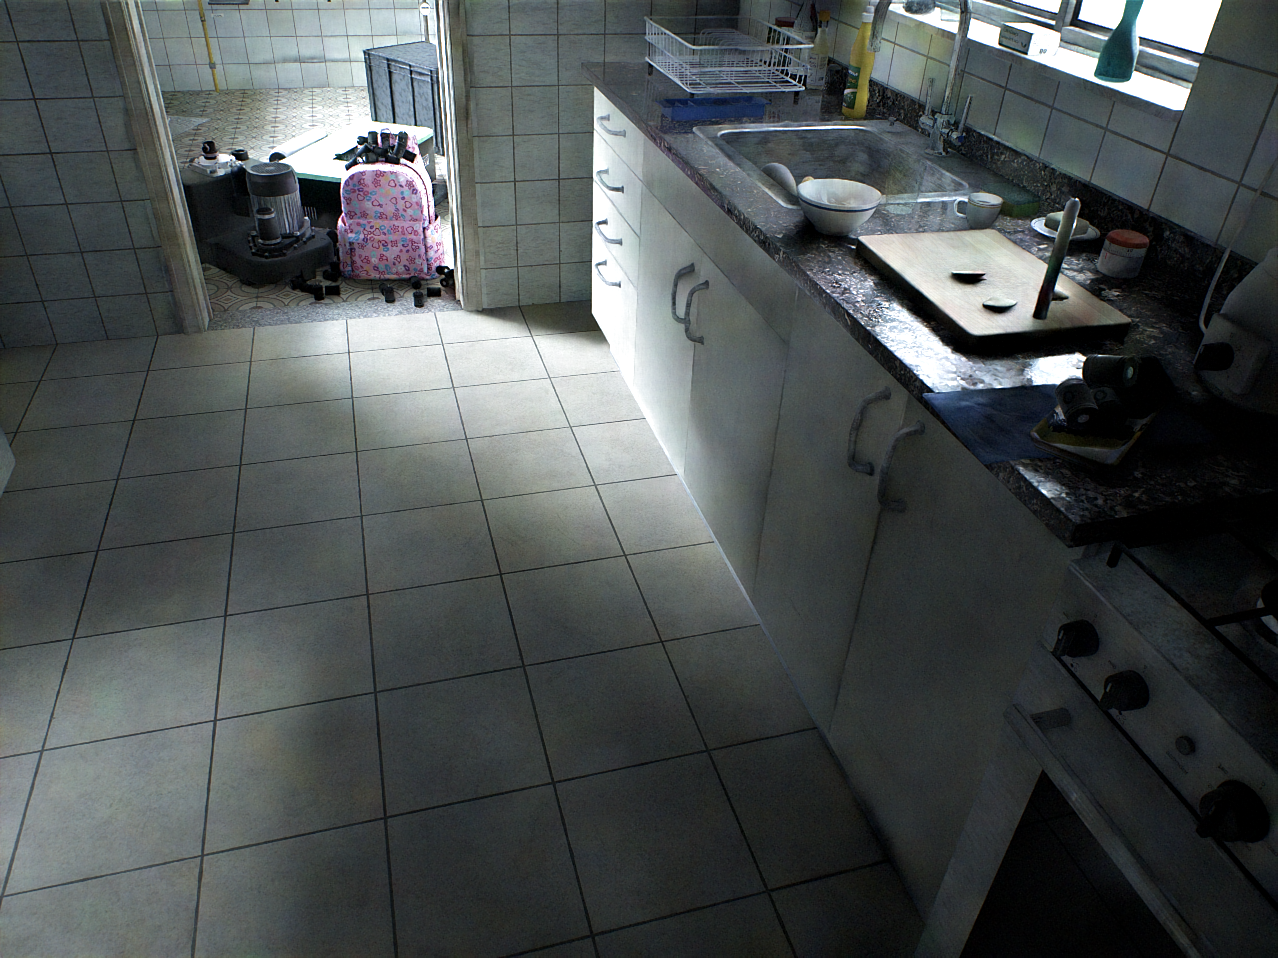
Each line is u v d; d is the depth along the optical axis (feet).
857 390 4.598
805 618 5.556
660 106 7.349
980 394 3.731
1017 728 3.115
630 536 7.673
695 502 8.027
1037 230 5.208
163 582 6.997
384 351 10.119
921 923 5.040
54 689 6.116
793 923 5.012
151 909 4.929
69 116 8.839
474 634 6.686
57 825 5.308
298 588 7.004
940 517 4.033
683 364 7.178
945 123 6.364
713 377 6.567
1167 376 3.583
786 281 5.221
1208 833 2.509
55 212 9.259
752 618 6.937
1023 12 6.565
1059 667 3.182
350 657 6.456
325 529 7.588
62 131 8.891
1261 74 4.396
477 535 7.604
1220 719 2.581
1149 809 2.854
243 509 7.760
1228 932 2.618
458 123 9.822
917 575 4.275
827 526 5.113
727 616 6.944
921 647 4.320
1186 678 2.678
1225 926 2.626
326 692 6.192
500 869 5.202
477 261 10.696
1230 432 3.584
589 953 4.835
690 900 5.097
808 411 5.161
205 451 8.429
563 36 9.656
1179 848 2.756
